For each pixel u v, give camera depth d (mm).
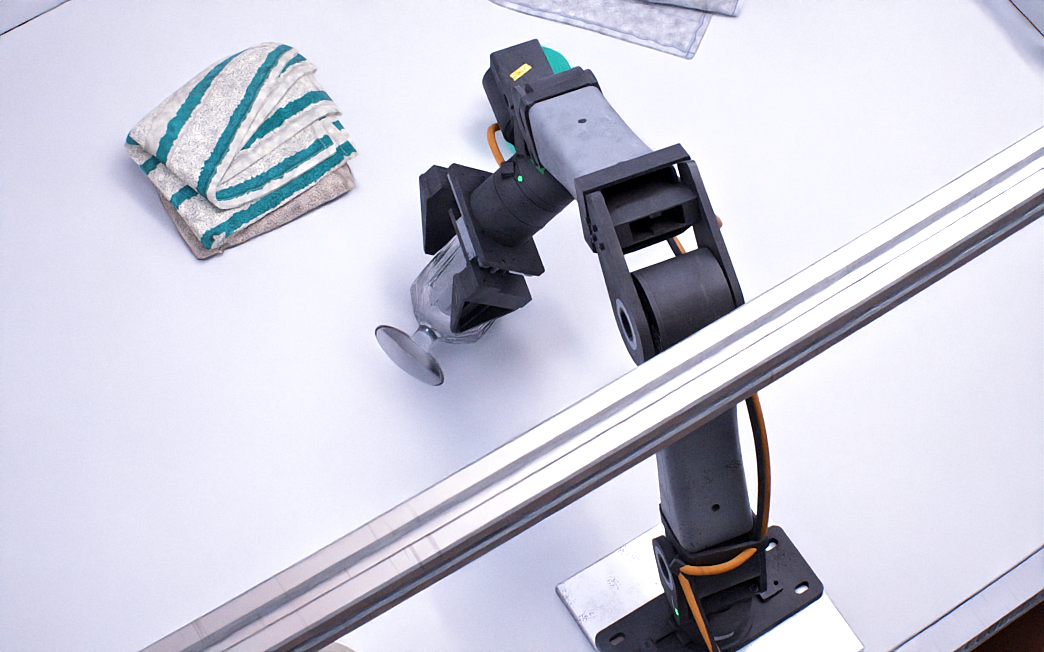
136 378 1653
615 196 1261
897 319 1667
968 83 1808
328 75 1831
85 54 1855
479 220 1527
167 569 1553
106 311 1692
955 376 1634
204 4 1885
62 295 1702
